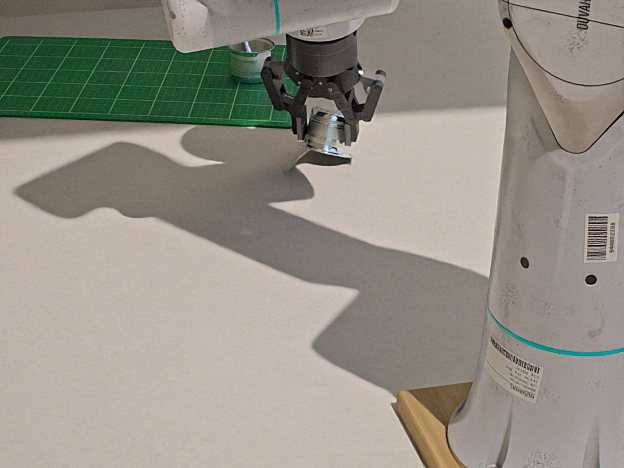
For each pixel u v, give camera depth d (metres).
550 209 0.828
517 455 0.910
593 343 0.861
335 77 1.370
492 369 0.914
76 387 1.050
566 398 0.882
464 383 1.045
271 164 1.459
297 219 1.338
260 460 0.973
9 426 0.996
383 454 0.985
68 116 1.559
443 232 1.324
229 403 1.039
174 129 1.540
